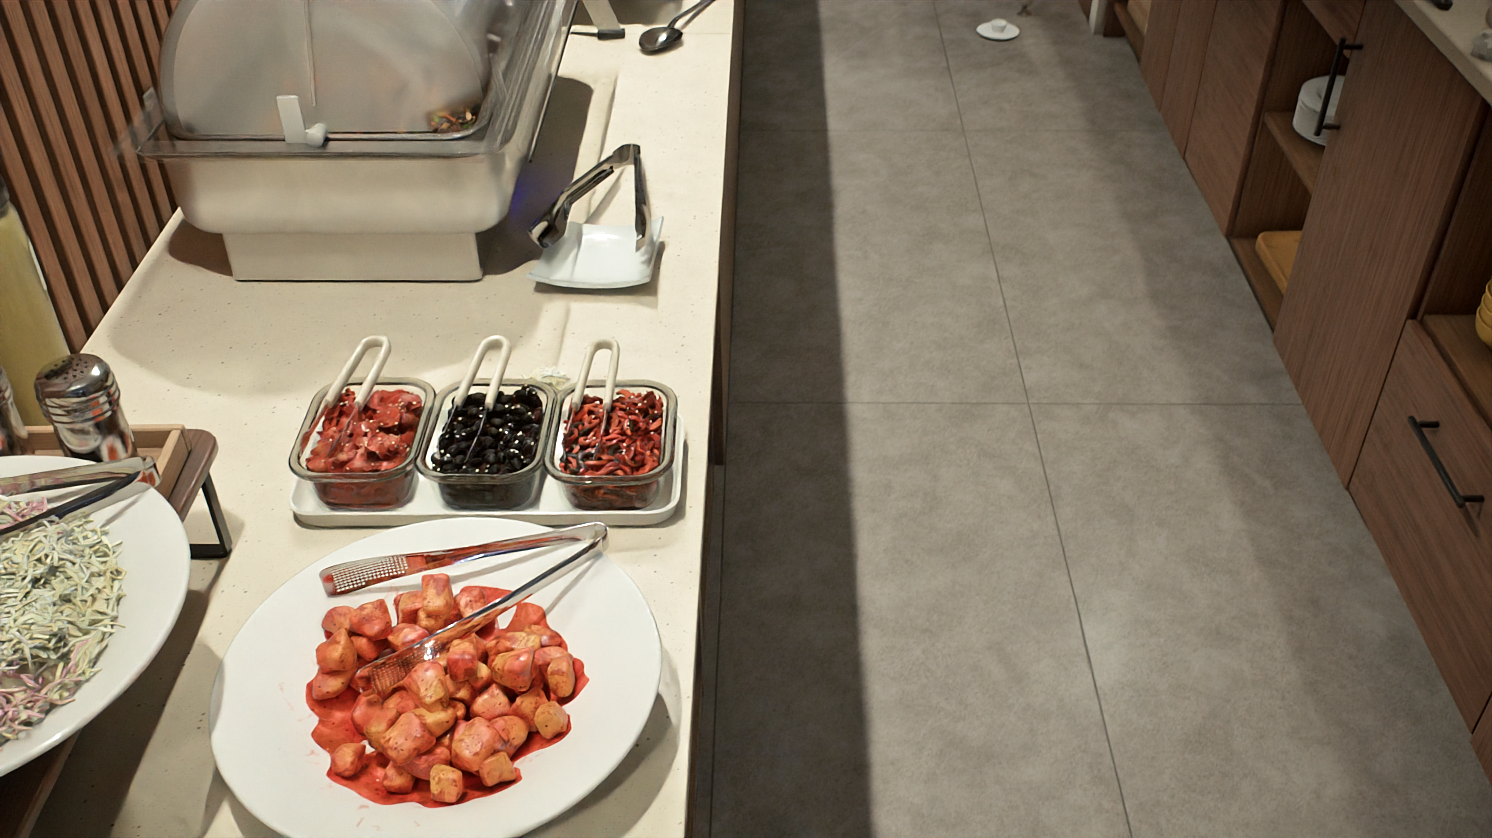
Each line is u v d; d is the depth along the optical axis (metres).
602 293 1.481
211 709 0.964
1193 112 3.287
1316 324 2.537
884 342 2.935
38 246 1.329
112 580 0.944
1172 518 2.494
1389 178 2.241
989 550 2.433
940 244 3.247
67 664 0.867
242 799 0.904
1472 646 1.971
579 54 1.972
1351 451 2.382
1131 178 3.490
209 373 1.374
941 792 2.032
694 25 2.051
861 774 2.058
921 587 2.363
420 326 1.435
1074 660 2.231
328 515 1.178
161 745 1.011
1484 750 1.936
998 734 2.115
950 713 2.148
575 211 1.620
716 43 1.998
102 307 1.473
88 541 0.945
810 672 2.216
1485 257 2.100
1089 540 2.451
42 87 1.335
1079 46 4.133
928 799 2.022
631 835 0.947
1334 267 2.457
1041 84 3.928
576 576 1.076
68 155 1.385
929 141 3.659
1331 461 2.467
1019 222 3.323
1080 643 2.259
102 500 0.959
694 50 1.979
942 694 2.178
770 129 3.722
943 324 2.986
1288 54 2.784
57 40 1.379
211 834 0.951
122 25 1.504
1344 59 2.789
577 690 1.010
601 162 1.621
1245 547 2.433
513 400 1.259
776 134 3.698
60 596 0.885
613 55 1.968
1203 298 3.057
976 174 3.514
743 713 2.151
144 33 1.554
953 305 3.044
